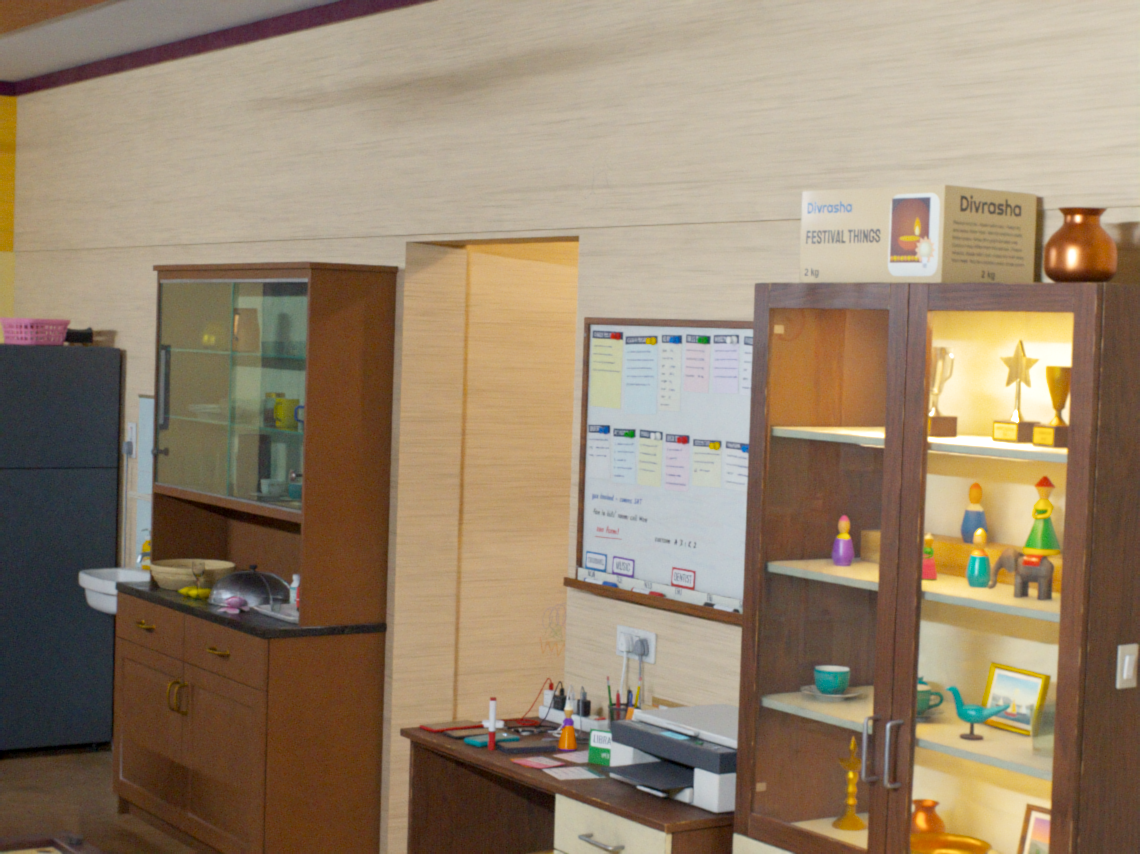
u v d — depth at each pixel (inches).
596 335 227.82
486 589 276.19
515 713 279.84
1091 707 150.61
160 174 329.19
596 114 227.97
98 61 349.20
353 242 275.99
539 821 229.58
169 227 326.06
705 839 183.80
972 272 167.80
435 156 257.08
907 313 164.87
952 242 166.22
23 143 383.21
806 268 178.13
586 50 229.62
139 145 336.50
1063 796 150.90
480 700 276.64
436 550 269.30
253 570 282.60
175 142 324.28
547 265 278.68
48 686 337.27
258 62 299.42
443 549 269.88
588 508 229.07
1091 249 157.40
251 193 301.13
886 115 189.25
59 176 367.24
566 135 232.87
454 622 271.42
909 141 186.73
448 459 269.54
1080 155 169.84
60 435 336.08
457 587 273.67
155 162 330.91
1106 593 150.80
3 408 330.56
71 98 362.52
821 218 176.64
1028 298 154.01
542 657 281.76
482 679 276.63
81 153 358.28
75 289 361.74
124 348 342.76
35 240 377.44
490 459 275.41
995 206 169.01
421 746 218.64
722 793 184.95
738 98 207.24
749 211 205.75
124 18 299.08
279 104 293.61
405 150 263.37
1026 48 174.84
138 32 313.36
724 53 209.13
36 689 336.16
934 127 184.06
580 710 220.14
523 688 280.33
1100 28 168.05
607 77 226.23
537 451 279.46
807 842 174.66
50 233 370.90
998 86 177.56
